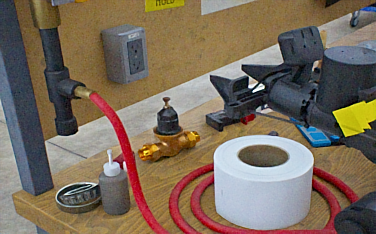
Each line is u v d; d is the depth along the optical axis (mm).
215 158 834
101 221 850
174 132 1005
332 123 602
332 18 1606
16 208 947
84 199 855
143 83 1063
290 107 640
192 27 1125
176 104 3299
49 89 843
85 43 920
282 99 646
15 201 936
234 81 644
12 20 786
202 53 1178
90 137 2908
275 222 807
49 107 904
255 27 1306
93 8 910
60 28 872
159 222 842
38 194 926
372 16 5151
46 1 771
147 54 1046
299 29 610
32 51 845
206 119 1170
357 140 574
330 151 1041
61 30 874
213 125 1149
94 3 909
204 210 868
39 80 872
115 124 792
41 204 901
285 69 675
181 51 1121
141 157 1019
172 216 839
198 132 1138
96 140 2871
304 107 634
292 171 787
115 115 793
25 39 829
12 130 873
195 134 1060
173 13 1066
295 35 605
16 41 801
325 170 974
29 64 848
